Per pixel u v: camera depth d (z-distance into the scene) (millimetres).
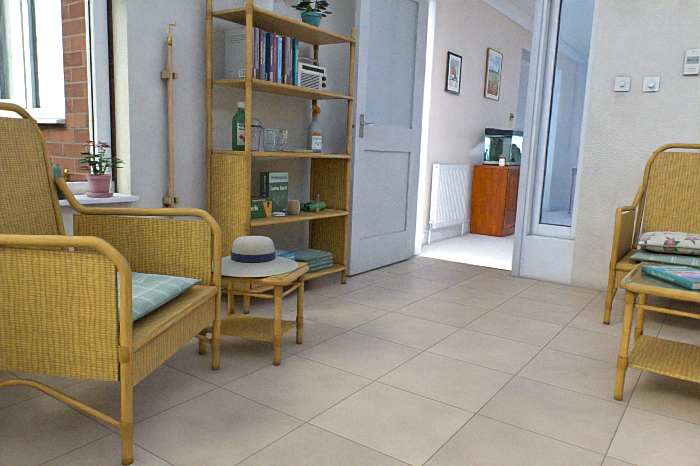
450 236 5528
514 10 6140
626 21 3308
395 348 2364
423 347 2390
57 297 1392
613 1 3336
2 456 1452
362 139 3571
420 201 4455
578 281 3631
